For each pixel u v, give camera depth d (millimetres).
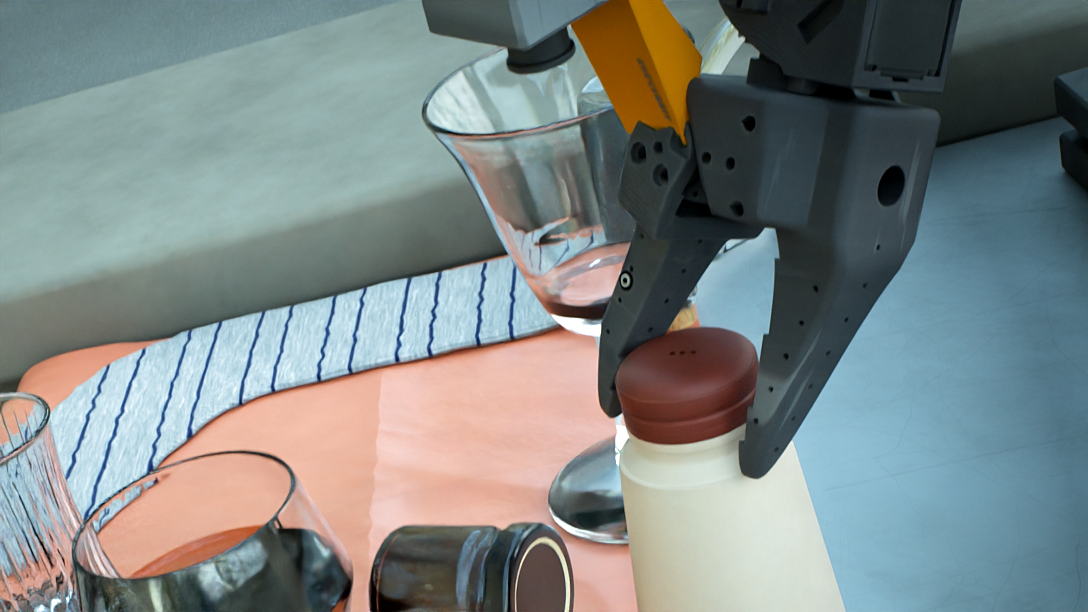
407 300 860
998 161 813
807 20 463
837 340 487
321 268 893
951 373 686
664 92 479
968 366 687
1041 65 822
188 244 892
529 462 719
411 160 890
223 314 909
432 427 765
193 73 1106
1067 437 633
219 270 896
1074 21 812
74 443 831
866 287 478
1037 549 589
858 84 451
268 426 808
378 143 921
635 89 488
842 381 704
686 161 488
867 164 459
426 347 816
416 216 876
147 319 912
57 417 856
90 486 798
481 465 728
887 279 480
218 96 1056
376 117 953
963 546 601
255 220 887
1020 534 597
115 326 915
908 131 464
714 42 780
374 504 723
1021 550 591
